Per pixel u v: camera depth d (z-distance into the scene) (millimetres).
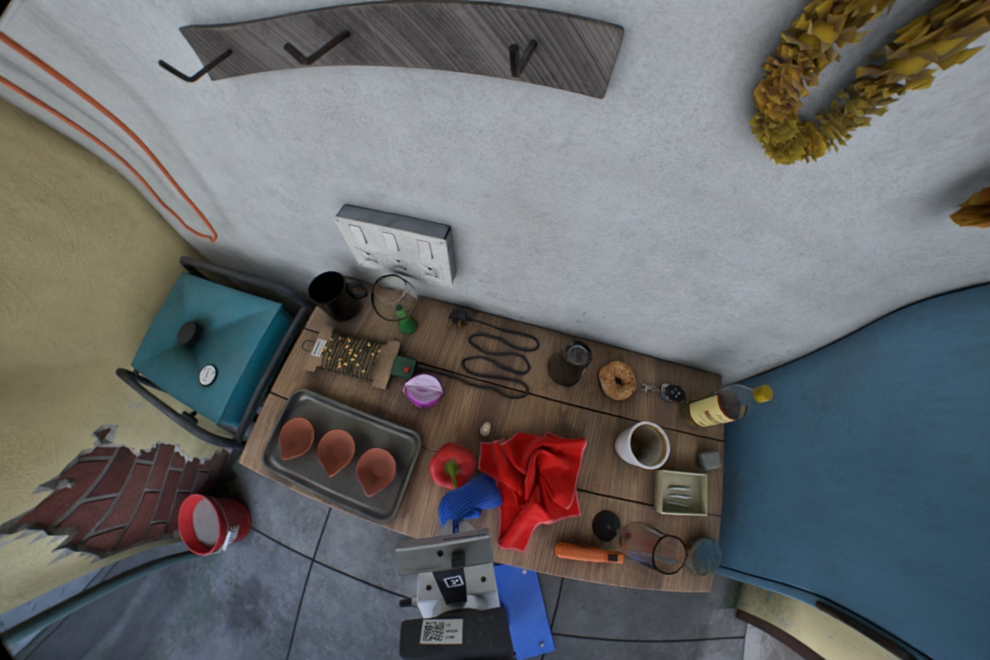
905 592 229
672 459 571
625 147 279
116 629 791
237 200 525
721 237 337
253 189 483
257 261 784
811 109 173
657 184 305
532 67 217
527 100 263
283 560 1017
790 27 136
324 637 891
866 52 134
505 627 200
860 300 321
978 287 233
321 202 480
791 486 428
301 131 348
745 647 900
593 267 460
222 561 958
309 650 849
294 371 602
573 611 1022
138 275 634
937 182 175
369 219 455
